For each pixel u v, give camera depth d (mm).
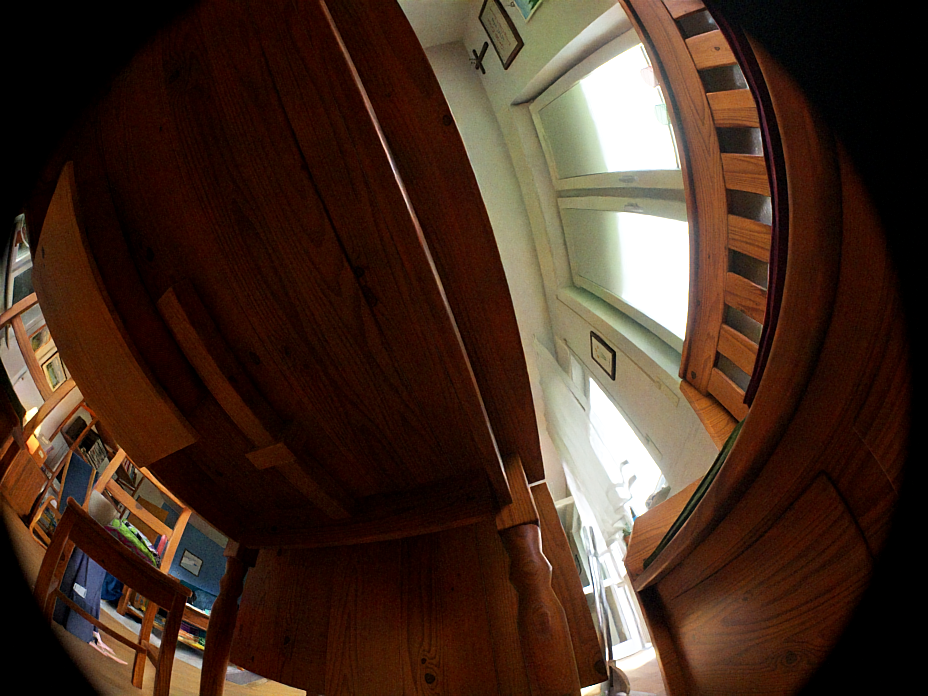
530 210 1678
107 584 649
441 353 259
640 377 1119
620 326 1227
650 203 707
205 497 466
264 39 94
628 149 655
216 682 212
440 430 453
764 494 118
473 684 280
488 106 1290
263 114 169
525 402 433
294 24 92
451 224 281
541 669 211
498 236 1879
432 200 263
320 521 519
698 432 755
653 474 1336
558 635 241
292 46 116
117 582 798
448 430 454
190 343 276
